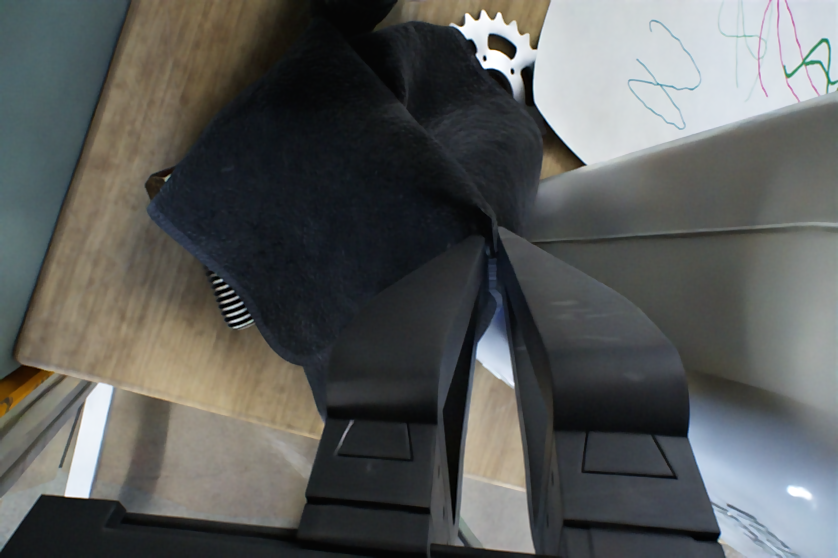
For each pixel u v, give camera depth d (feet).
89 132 0.565
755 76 0.969
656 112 0.878
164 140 0.591
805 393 0.258
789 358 0.268
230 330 0.639
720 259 0.340
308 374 0.629
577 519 0.199
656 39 0.864
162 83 0.585
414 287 0.325
